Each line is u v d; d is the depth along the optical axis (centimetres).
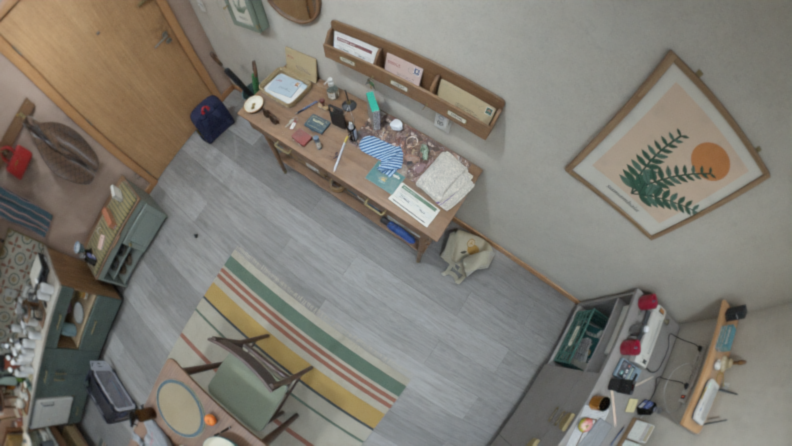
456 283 218.4
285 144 157.3
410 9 94.0
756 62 27.4
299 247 223.6
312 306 212.3
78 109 122.8
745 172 48.8
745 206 55.9
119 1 103.6
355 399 195.1
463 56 100.9
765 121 34.0
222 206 231.2
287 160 217.6
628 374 122.7
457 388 198.3
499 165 143.6
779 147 33.3
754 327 68.0
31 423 87.9
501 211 178.2
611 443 114.6
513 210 168.9
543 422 145.8
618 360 129.3
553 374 174.1
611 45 61.4
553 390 161.0
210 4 150.5
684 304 119.4
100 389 153.4
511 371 201.2
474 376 200.6
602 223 126.0
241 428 121.7
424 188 147.3
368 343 206.5
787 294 49.7
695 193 72.6
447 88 117.6
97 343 176.2
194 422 119.4
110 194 187.5
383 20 105.4
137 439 111.0
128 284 210.5
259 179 237.6
